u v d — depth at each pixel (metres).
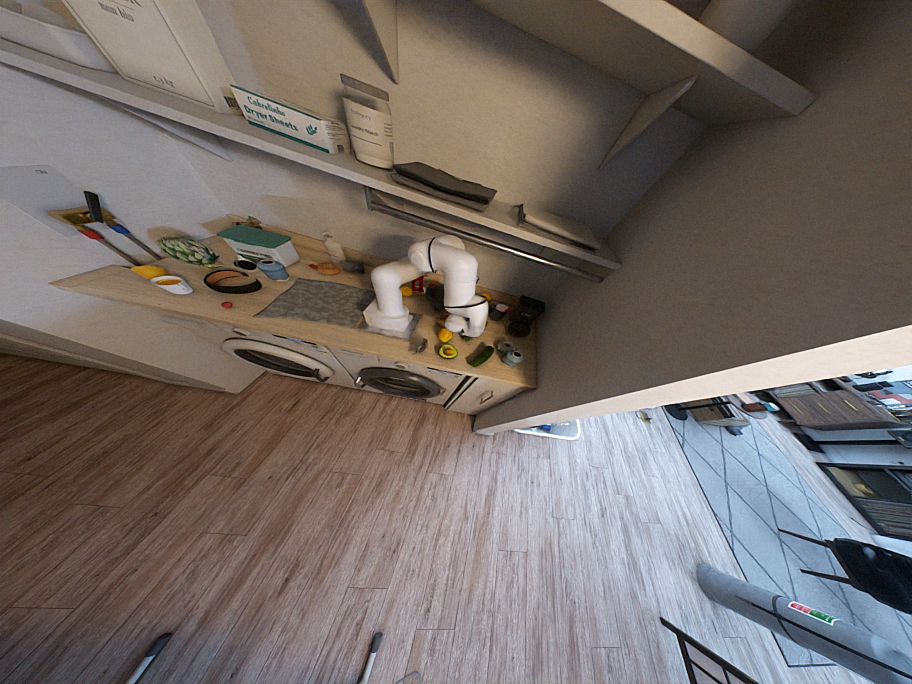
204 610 0.749
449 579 0.964
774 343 0.250
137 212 0.639
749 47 0.313
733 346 0.285
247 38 0.457
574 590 1.059
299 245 0.933
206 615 0.744
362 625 0.819
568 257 0.829
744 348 0.273
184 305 0.609
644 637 1.018
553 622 0.966
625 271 0.560
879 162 0.227
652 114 0.397
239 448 1.058
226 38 0.460
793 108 0.311
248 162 0.674
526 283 0.977
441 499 1.151
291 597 0.816
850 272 0.218
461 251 0.406
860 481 2.130
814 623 0.897
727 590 1.131
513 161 0.585
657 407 2.158
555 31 0.363
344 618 0.818
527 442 1.510
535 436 1.559
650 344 0.405
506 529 1.144
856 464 2.069
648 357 0.399
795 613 0.945
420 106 0.514
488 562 1.038
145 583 0.751
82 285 0.566
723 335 0.300
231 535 0.874
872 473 2.160
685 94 0.387
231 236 0.704
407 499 1.111
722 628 1.124
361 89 0.408
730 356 0.284
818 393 2.390
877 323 0.193
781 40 0.381
